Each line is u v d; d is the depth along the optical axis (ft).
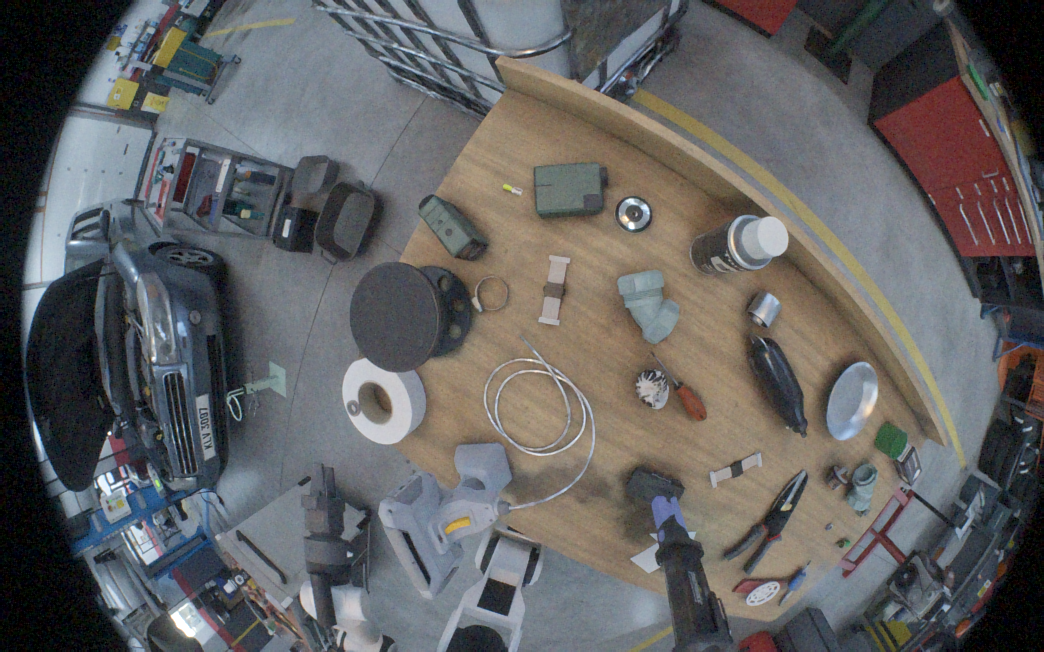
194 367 3.680
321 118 4.699
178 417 3.358
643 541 1.720
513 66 1.258
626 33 2.216
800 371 1.467
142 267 2.772
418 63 3.074
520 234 1.616
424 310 1.309
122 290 2.930
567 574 5.010
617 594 4.935
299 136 4.822
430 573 1.017
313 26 4.492
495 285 1.665
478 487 1.471
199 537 8.453
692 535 1.666
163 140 2.258
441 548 1.109
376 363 1.360
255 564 2.665
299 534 3.762
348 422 5.283
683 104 3.827
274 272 5.232
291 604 2.493
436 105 4.359
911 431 1.314
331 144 4.718
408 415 1.639
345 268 4.913
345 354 5.103
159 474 3.391
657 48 3.227
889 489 1.383
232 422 6.206
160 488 4.358
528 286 1.641
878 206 3.378
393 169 4.587
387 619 6.248
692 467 1.623
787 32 3.159
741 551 1.560
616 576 1.782
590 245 1.573
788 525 1.563
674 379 1.545
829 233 3.678
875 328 1.130
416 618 5.972
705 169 1.236
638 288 1.364
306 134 4.789
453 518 1.215
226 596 7.940
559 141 1.528
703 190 1.440
